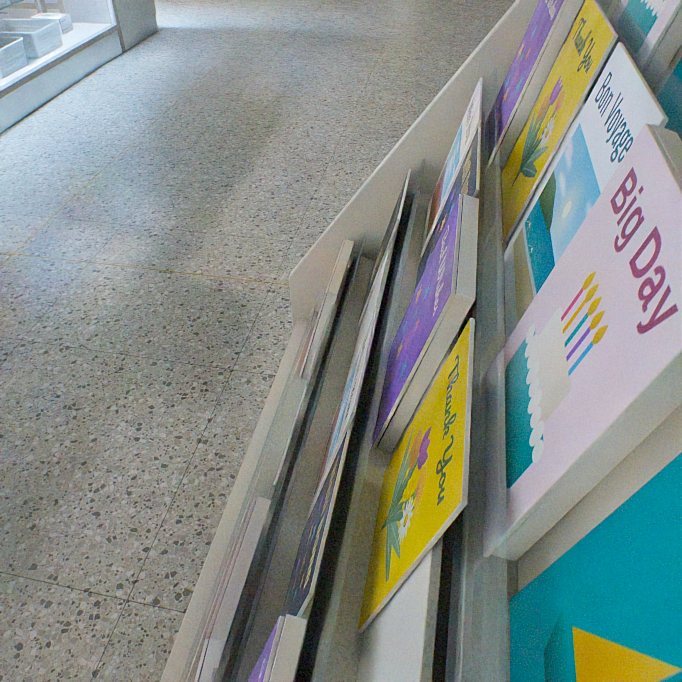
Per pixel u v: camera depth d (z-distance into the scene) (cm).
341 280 76.1
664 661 15.7
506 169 55.7
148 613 102.6
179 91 294.1
